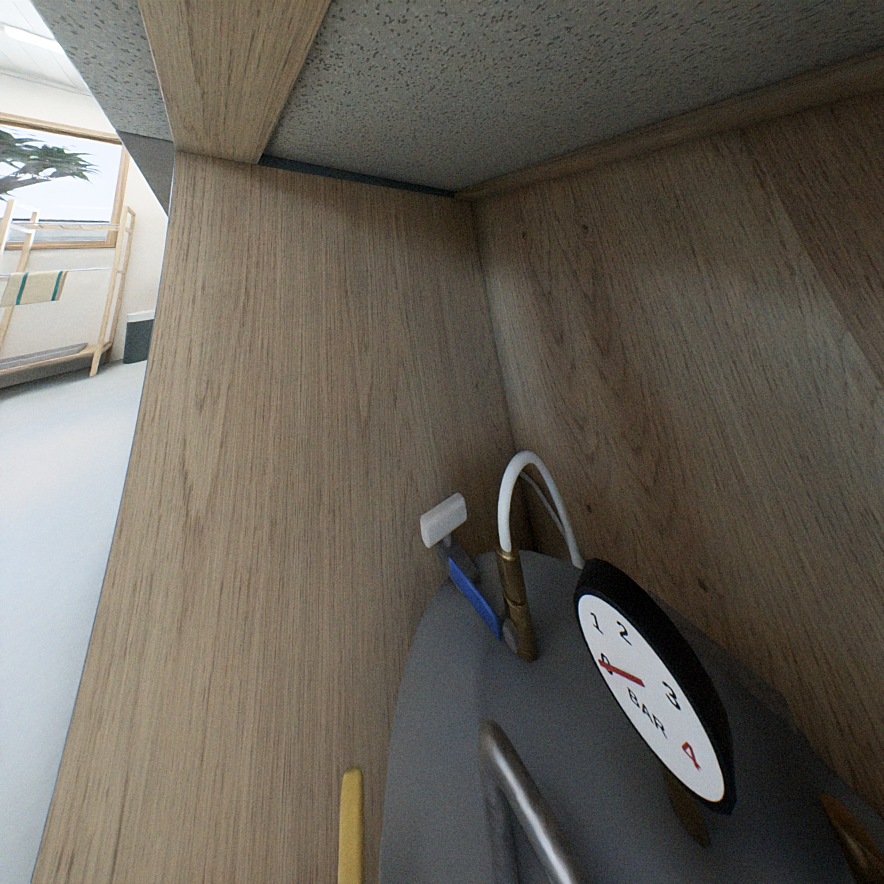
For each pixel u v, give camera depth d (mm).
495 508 435
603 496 401
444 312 464
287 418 280
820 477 283
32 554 762
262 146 271
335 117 255
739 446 314
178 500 224
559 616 217
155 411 225
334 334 330
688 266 343
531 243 491
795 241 293
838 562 279
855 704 280
